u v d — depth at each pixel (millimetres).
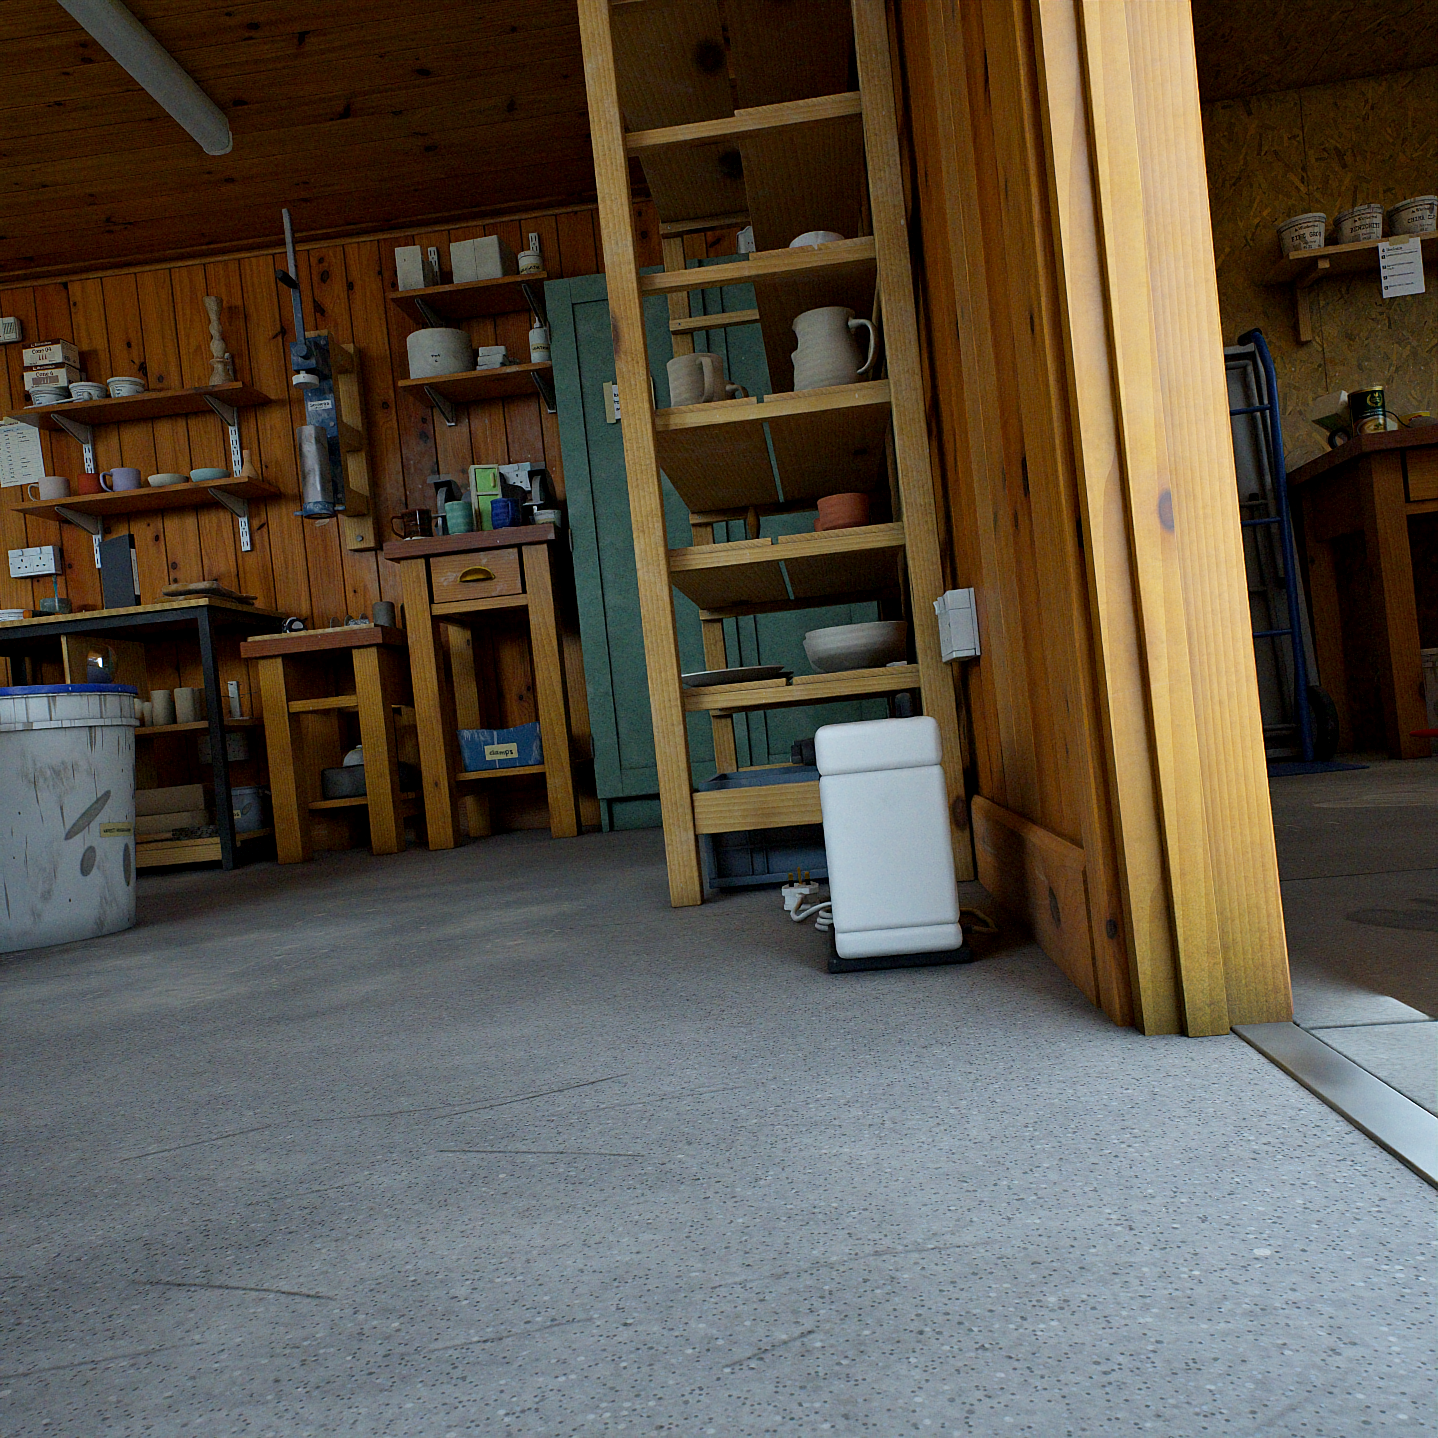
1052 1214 565
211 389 3518
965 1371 441
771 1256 551
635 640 3148
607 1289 535
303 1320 538
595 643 3150
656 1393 448
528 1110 809
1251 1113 670
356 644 3191
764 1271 537
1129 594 835
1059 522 882
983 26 1060
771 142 1789
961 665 1701
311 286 3687
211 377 3610
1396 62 3338
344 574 3680
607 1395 450
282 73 2887
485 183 3461
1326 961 997
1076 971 987
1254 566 3318
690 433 1832
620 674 3152
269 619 3598
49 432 3769
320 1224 648
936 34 1339
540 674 3144
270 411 3700
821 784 1116
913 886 1105
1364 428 2947
